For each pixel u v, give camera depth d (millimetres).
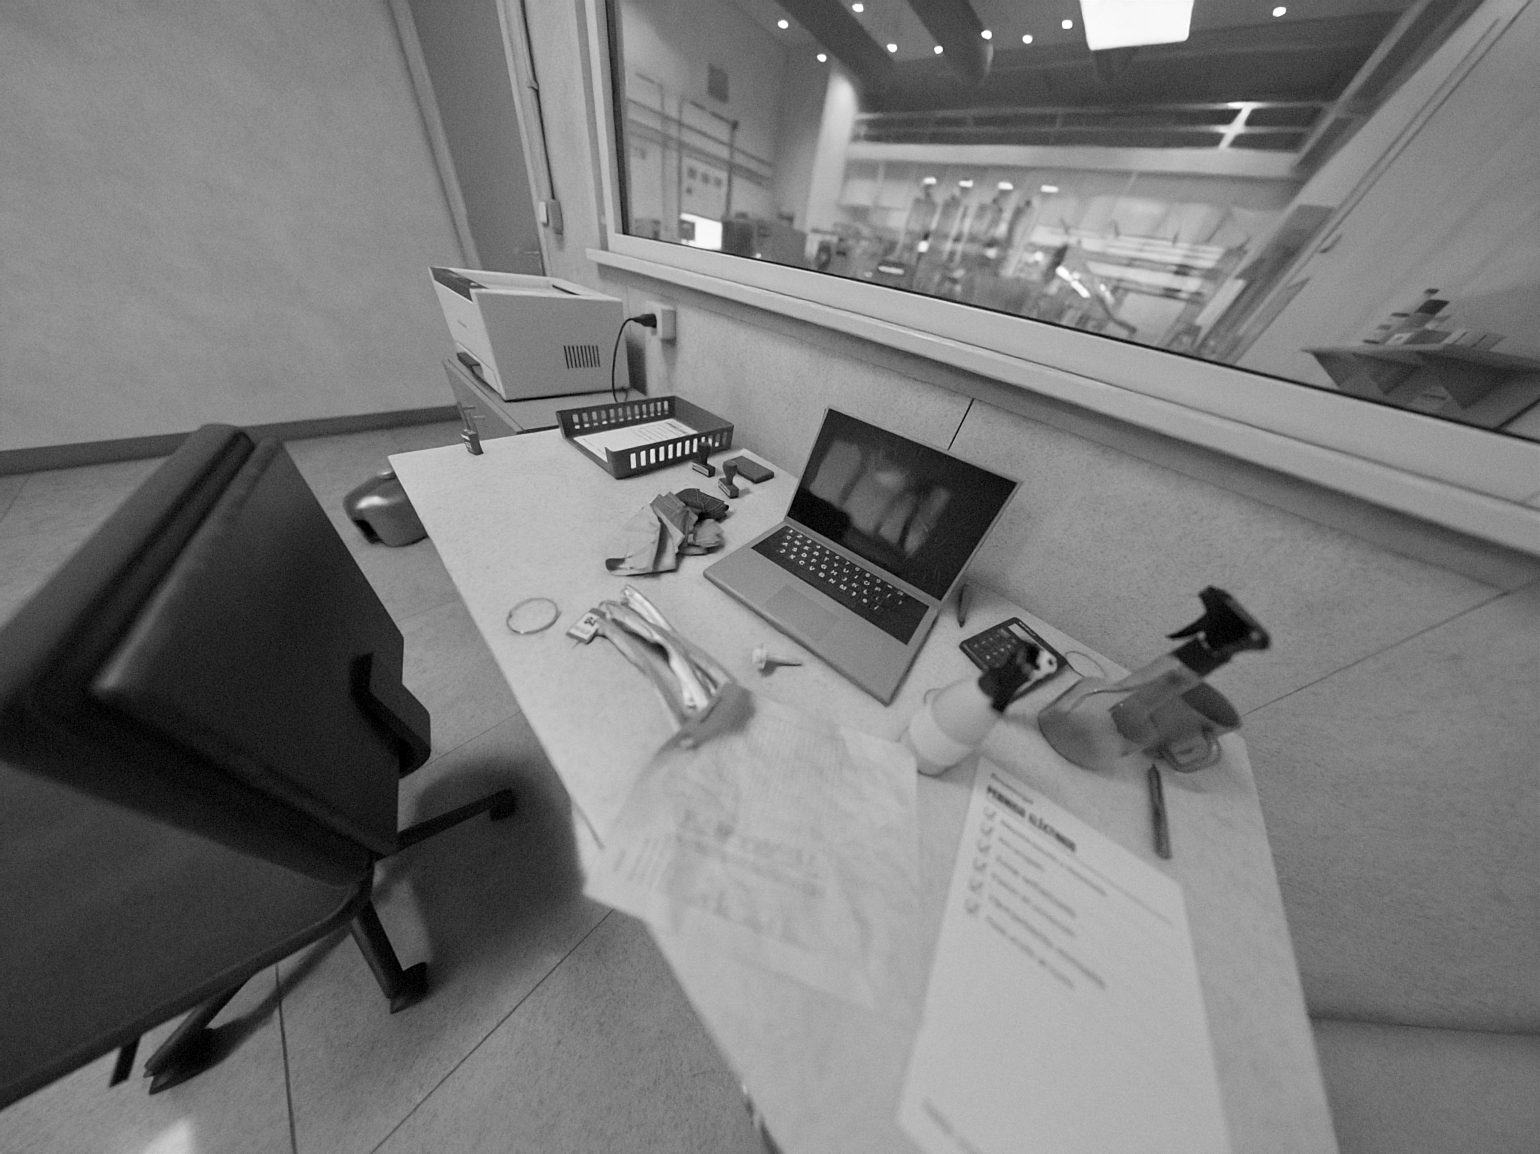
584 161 1016
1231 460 437
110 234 1288
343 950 659
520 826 851
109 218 1272
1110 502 536
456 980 658
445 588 1337
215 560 290
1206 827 391
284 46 1330
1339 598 420
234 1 1225
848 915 291
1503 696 367
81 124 1160
